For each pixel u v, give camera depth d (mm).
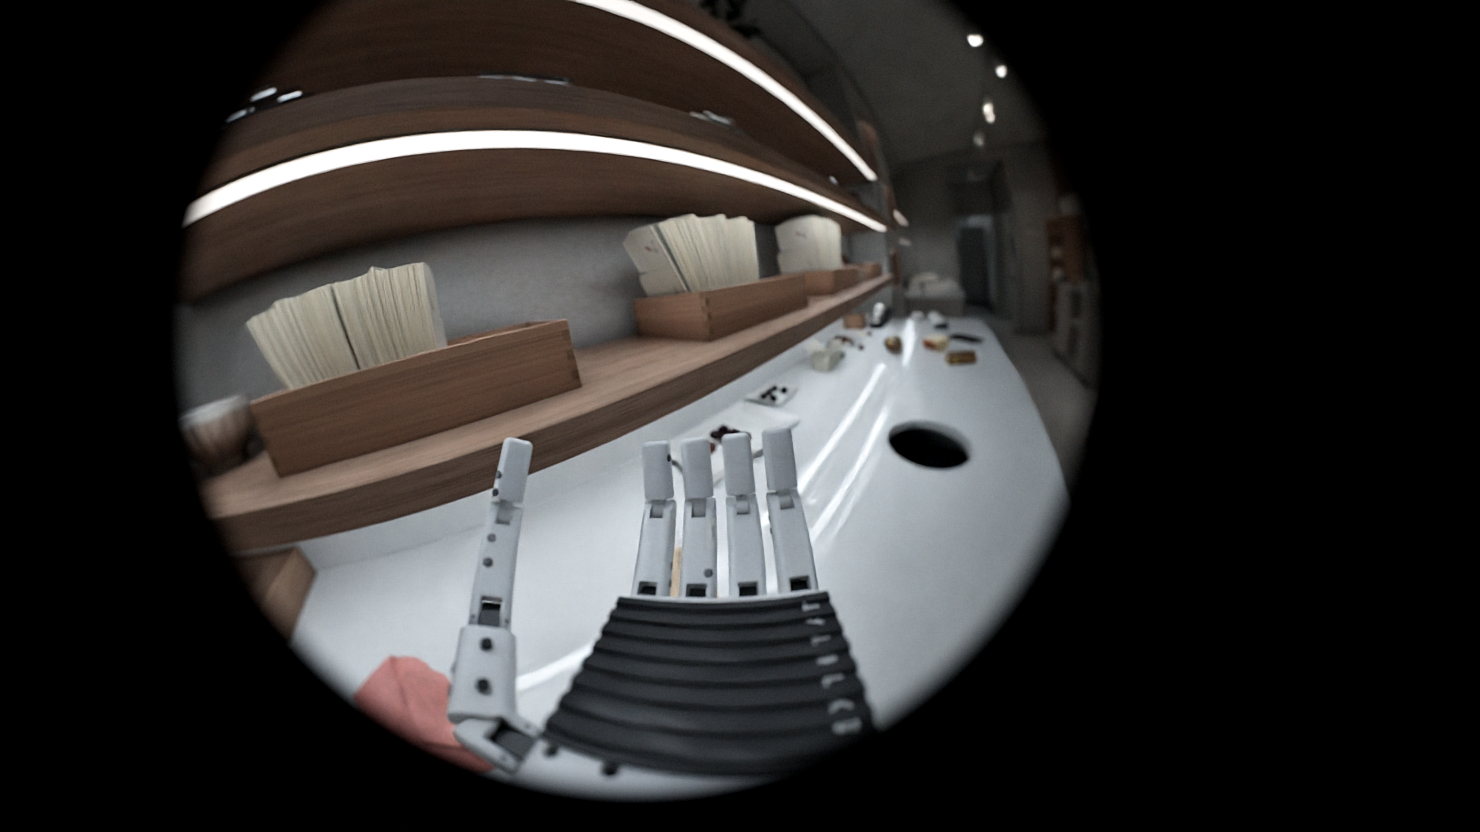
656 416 271
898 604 154
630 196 473
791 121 656
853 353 991
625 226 600
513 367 257
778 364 958
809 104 552
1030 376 1174
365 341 216
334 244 271
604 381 306
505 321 476
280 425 124
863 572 218
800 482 429
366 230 283
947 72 865
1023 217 1553
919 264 3306
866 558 235
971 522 185
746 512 106
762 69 430
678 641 51
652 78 464
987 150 1696
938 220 2815
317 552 238
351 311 203
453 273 419
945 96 1160
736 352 335
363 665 108
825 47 1086
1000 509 165
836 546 275
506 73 190
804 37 936
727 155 340
